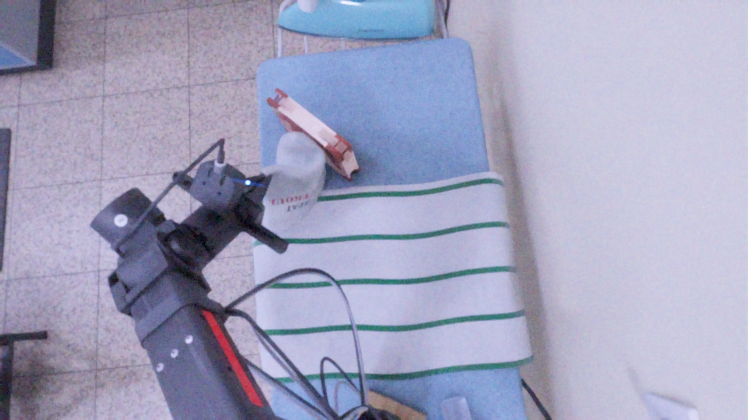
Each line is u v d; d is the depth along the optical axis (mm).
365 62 841
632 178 499
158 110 1810
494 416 713
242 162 1749
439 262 763
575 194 662
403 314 749
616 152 529
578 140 631
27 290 1696
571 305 725
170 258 446
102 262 1702
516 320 738
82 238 1724
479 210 774
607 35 521
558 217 742
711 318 394
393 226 778
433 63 834
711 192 377
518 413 712
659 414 477
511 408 714
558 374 828
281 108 682
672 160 425
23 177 1785
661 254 459
